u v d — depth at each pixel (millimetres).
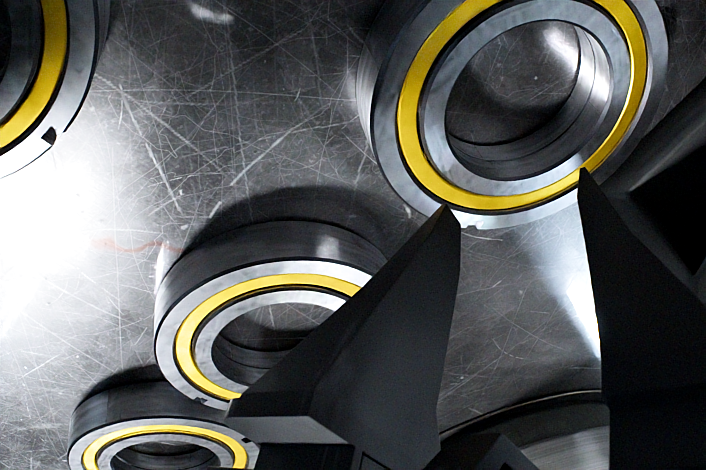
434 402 150
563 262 278
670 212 241
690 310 82
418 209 204
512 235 257
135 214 210
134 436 276
